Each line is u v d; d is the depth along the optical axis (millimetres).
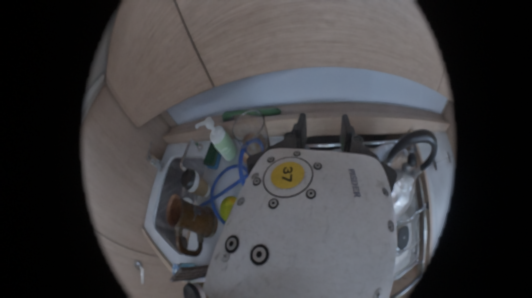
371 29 94
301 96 423
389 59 110
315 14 111
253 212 57
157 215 424
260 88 423
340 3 88
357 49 127
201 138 526
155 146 548
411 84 215
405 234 147
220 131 367
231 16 126
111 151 230
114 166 245
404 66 99
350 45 127
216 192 391
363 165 61
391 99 310
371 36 102
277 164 81
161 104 269
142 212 388
